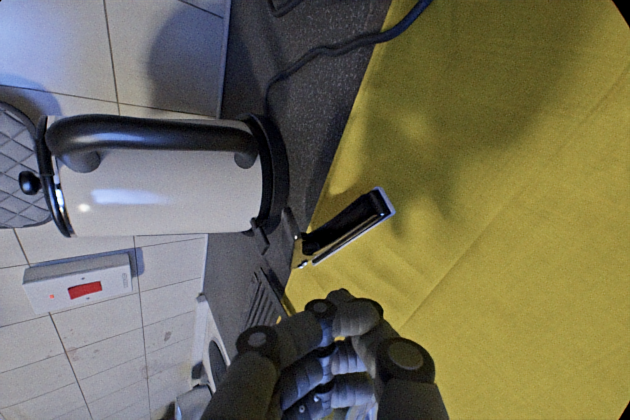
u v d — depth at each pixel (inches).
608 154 4.35
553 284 5.05
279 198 12.07
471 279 6.19
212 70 16.74
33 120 13.70
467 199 6.06
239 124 12.22
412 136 6.98
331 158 9.71
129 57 14.23
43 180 7.97
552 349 5.19
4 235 16.02
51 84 13.28
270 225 12.94
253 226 12.33
